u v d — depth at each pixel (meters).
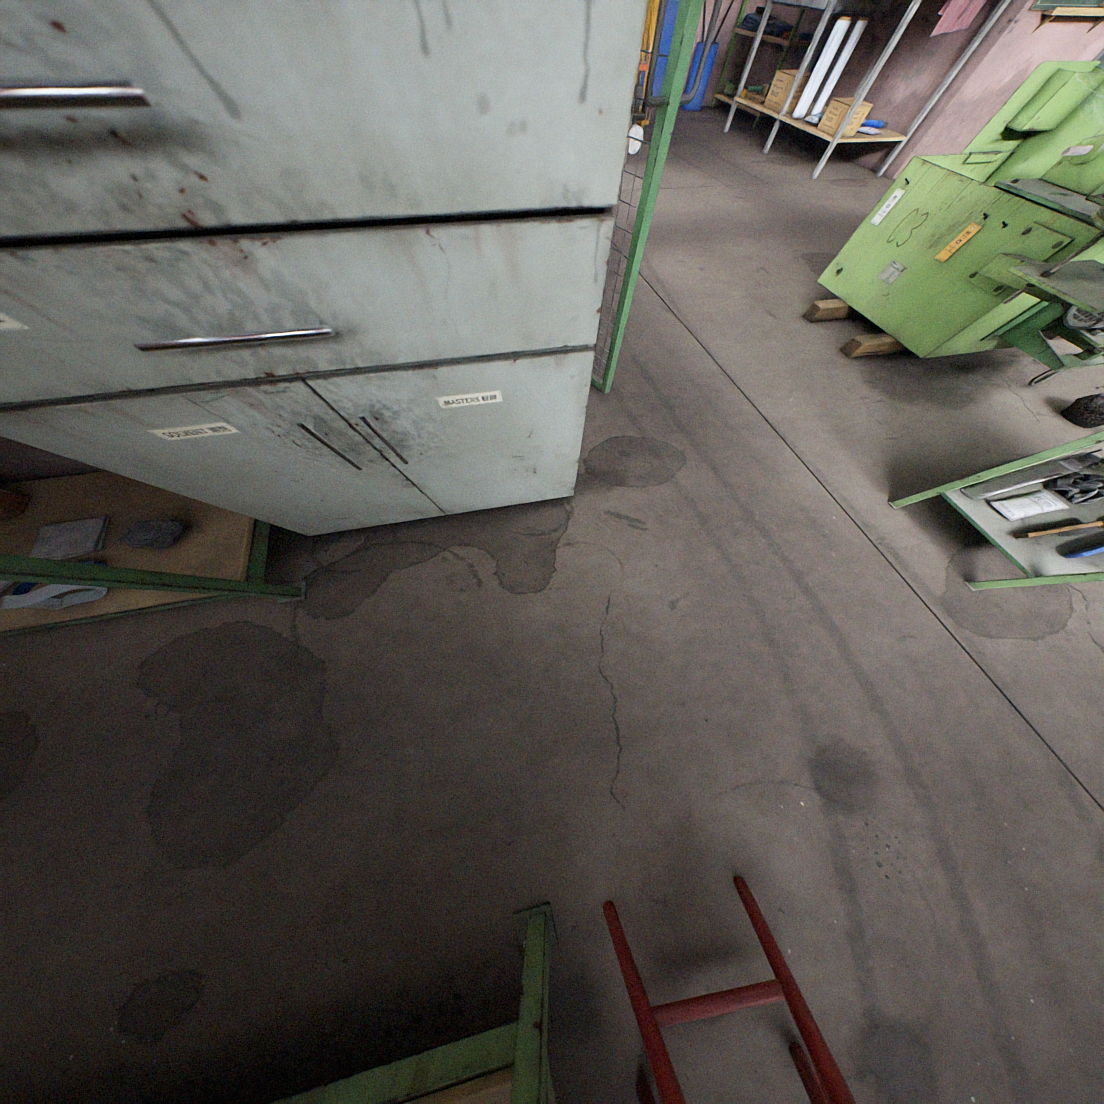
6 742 0.697
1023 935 0.589
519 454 0.656
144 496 0.801
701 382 1.311
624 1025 0.531
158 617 0.828
